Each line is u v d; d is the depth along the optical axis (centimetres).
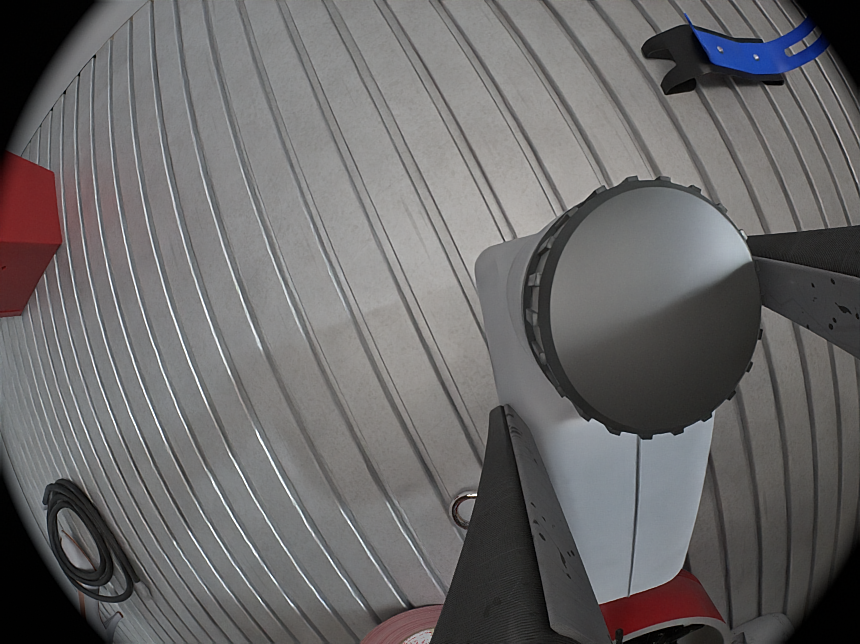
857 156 25.8
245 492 36.0
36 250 34.2
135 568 40.4
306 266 33.6
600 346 5.7
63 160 38.6
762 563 30.0
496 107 31.0
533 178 31.0
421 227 32.3
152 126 35.2
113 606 43.5
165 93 34.8
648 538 10.1
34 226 33.1
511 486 5.9
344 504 35.5
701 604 23.4
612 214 5.6
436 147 31.8
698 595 24.9
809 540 28.9
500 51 30.6
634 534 10.0
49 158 38.9
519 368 9.8
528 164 31.0
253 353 34.8
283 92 33.1
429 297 32.6
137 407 37.4
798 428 29.0
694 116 28.8
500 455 6.8
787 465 29.6
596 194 5.8
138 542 39.6
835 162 26.5
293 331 34.1
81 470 40.4
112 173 36.3
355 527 35.1
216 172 34.3
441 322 32.6
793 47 26.0
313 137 32.9
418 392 33.1
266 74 33.3
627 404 5.7
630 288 5.6
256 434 35.3
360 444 34.9
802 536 29.1
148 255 35.9
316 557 35.5
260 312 34.4
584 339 5.7
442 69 31.3
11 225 28.7
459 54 31.0
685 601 23.9
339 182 32.9
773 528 29.6
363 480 34.2
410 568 34.3
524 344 8.9
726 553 30.8
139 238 36.0
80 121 37.2
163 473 37.5
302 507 36.0
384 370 34.6
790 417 29.1
